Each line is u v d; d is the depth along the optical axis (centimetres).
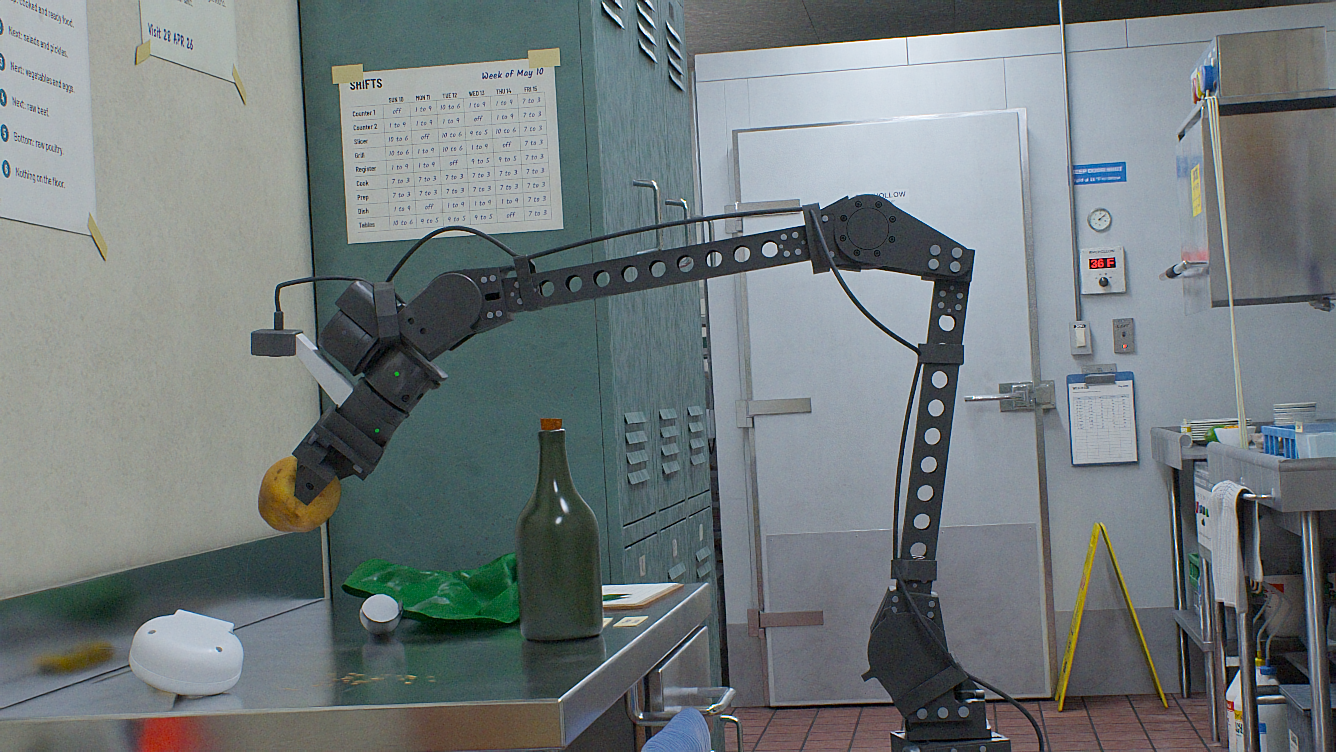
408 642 197.5
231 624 173.3
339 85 258.3
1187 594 705.6
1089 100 709.9
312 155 259.0
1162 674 706.8
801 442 714.9
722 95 728.9
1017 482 703.9
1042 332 712.5
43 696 172.9
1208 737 618.1
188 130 220.1
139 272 204.7
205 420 220.2
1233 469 486.9
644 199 287.3
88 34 195.9
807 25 880.4
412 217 257.0
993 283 704.9
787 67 725.4
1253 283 537.2
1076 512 711.0
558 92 254.3
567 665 173.5
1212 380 704.1
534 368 254.9
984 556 705.5
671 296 308.7
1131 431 706.1
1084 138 710.2
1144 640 675.4
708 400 766.7
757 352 717.1
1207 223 538.9
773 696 716.7
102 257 196.1
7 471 174.4
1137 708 678.0
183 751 158.7
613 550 253.5
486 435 255.8
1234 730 583.5
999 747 186.8
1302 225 535.4
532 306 192.9
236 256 232.4
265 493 194.9
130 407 200.7
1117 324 707.6
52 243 185.5
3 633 167.4
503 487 255.5
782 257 191.2
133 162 204.8
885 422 710.5
